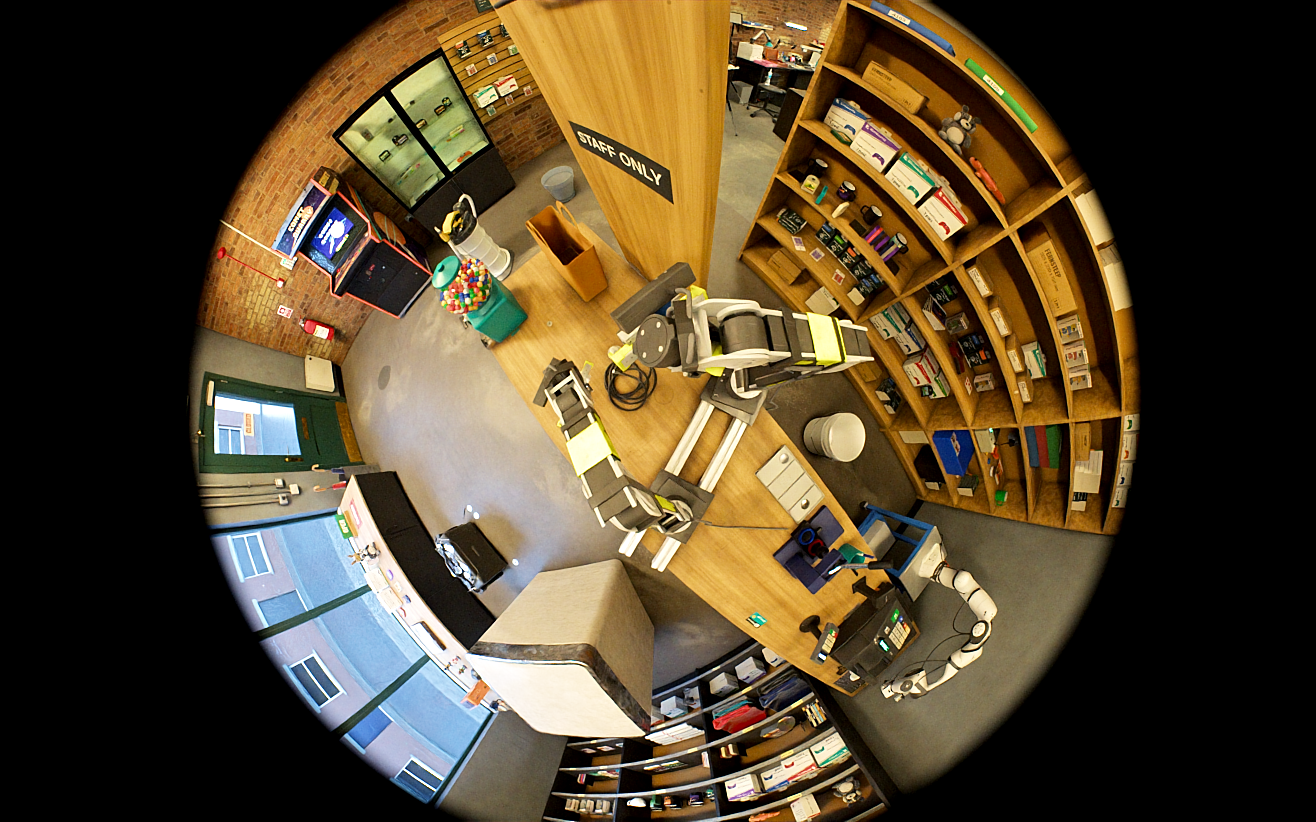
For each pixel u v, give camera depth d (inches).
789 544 30.26
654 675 58.21
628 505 13.53
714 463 30.93
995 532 26.99
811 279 69.68
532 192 79.38
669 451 32.66
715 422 33.11
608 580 52.03
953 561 34.89
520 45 4.24
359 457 64.05
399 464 66.21
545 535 64.93
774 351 11.75
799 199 51.95
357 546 41.00
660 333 11.46
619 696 25.34
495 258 67.26
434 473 66.31
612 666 30.25
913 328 45.87
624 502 13.70
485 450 67.64
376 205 43.37
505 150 69.51
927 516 55.88
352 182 27.18
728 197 78.63
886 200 33.01
